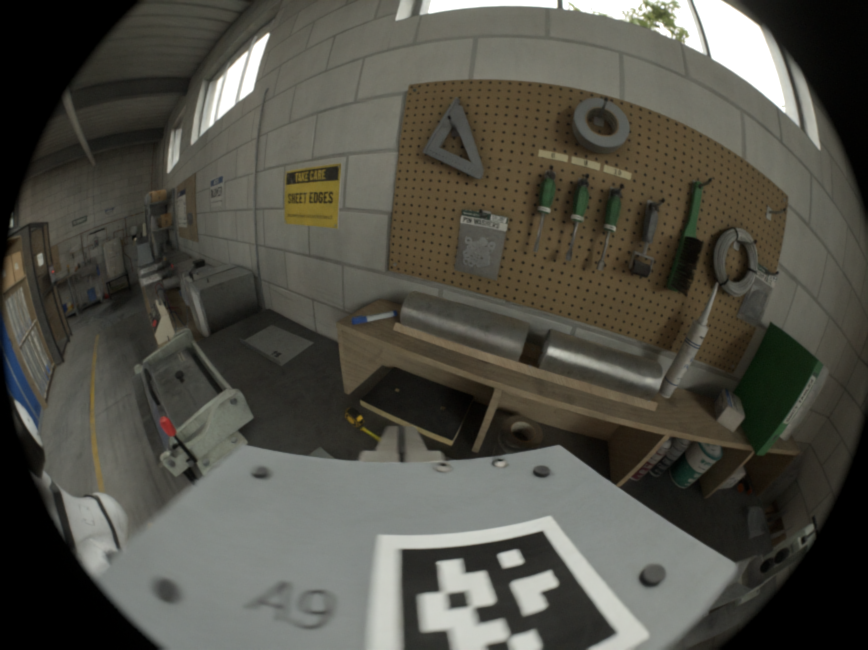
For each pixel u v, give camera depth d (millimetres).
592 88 354
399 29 428
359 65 530
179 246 2052
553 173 461
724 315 379
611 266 503
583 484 59
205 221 1362
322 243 866
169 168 1841
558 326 630
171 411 398
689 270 365
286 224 920
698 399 442
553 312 607
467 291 705
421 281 755
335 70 562
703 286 396
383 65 510
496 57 404
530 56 371
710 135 247
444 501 58
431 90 495
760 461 279
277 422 583
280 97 686
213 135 996
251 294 1118
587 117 377
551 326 639
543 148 465
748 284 295
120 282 2439
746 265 303
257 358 808
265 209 955
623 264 487
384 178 671
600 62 305
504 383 492
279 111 717
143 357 1401
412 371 861
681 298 438
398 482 66
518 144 484
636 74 277
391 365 894
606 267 509
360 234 781
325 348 952
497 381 496
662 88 261
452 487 65
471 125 505
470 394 795
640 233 442
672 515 339
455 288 717
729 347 387
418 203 645
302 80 619
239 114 821
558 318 624
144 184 2337
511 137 483
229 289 978
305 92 638
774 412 190
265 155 839
